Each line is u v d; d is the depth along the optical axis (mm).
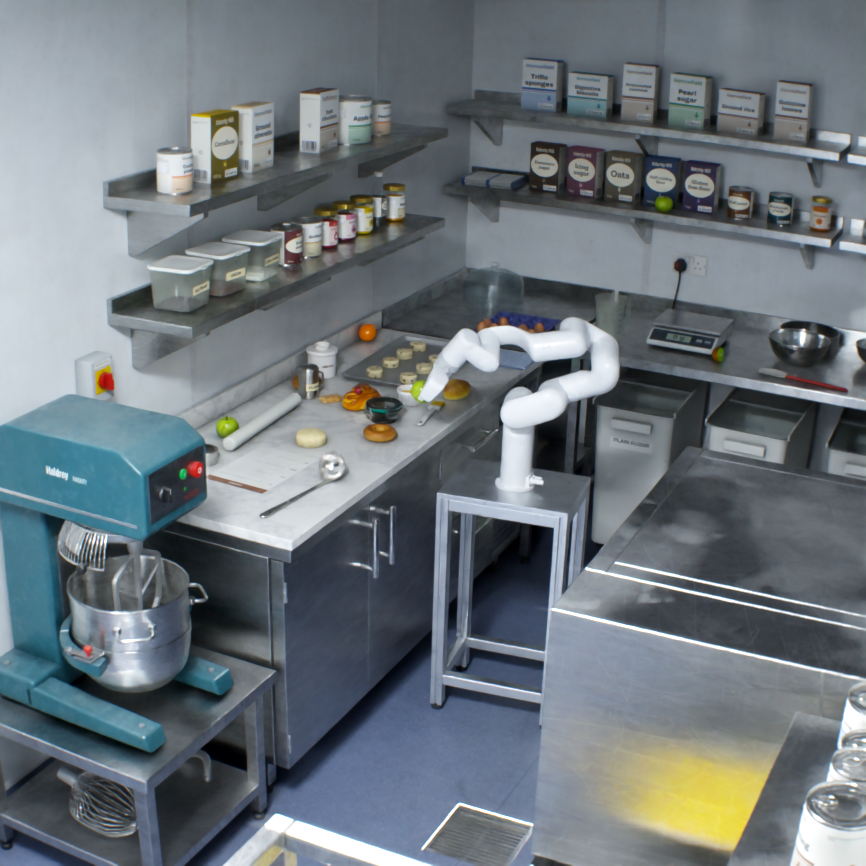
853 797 1576
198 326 3707
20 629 3515
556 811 2289
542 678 4664
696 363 5072
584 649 2159
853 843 1520
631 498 5306
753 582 2258
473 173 5748
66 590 3342
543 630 4981
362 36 4820
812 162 4984
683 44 5310
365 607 4134
